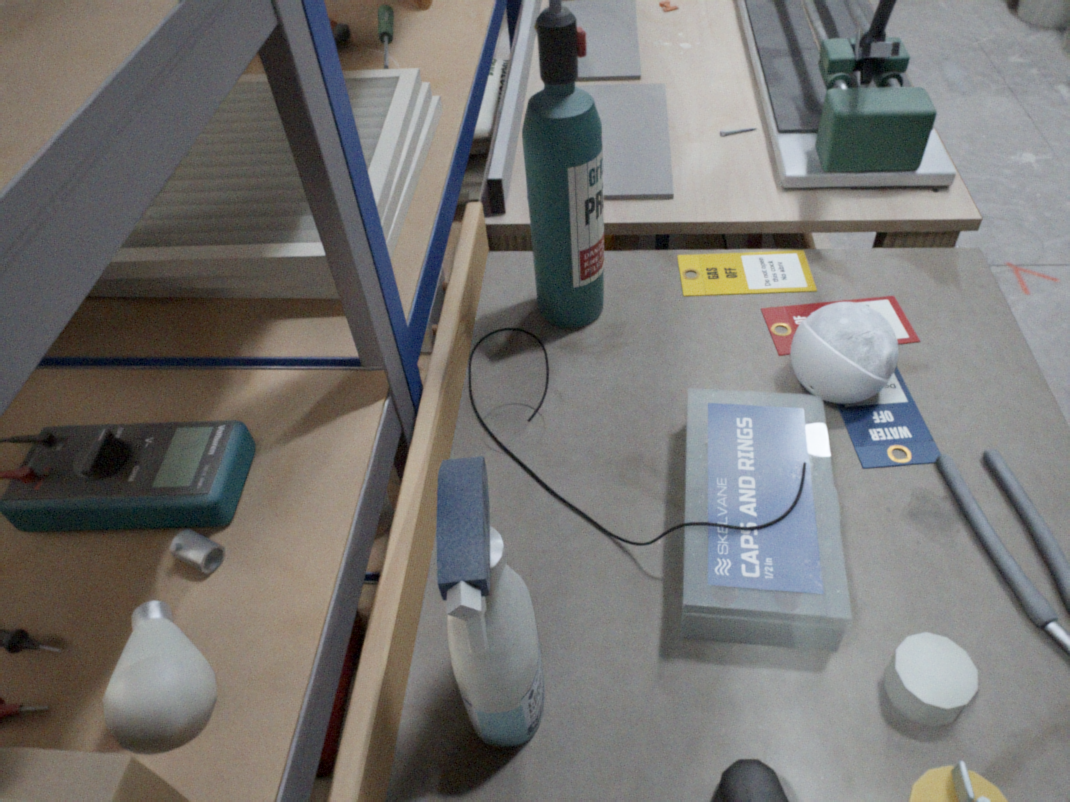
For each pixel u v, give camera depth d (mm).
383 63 1193
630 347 853
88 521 622
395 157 897
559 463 751
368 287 650
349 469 669
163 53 362
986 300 876
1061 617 624
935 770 517
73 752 402
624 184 1034
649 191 1021
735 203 1007
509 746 573
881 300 881
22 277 278
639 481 732
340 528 629
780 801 491
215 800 496
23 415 731
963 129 2723
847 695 590
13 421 726
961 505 688
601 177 767
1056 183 2481
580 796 552
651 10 1423
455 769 568
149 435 650
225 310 819
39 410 734
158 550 624
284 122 571
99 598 597
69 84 326
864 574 657
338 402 722
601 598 654
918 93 956
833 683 597
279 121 956
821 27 1119
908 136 952
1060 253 2251
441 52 1209
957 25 3270
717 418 707
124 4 382
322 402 723
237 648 564
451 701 602
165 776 507
